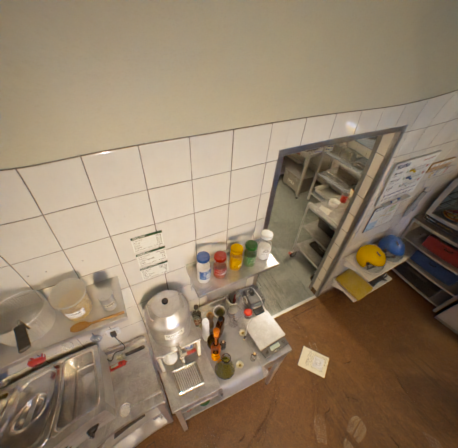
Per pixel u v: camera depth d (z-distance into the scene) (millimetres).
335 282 2815
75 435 1279
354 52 1088
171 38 756
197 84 884
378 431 2146
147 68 781
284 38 912
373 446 2090
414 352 2601
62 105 737
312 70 1053
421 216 2875
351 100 1266
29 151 773
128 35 704
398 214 2597
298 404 2217
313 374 2411
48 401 1319
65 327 1075
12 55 650
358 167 3487
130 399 1507
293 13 871
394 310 2946
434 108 1645
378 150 1841
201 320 1817
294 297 3048
